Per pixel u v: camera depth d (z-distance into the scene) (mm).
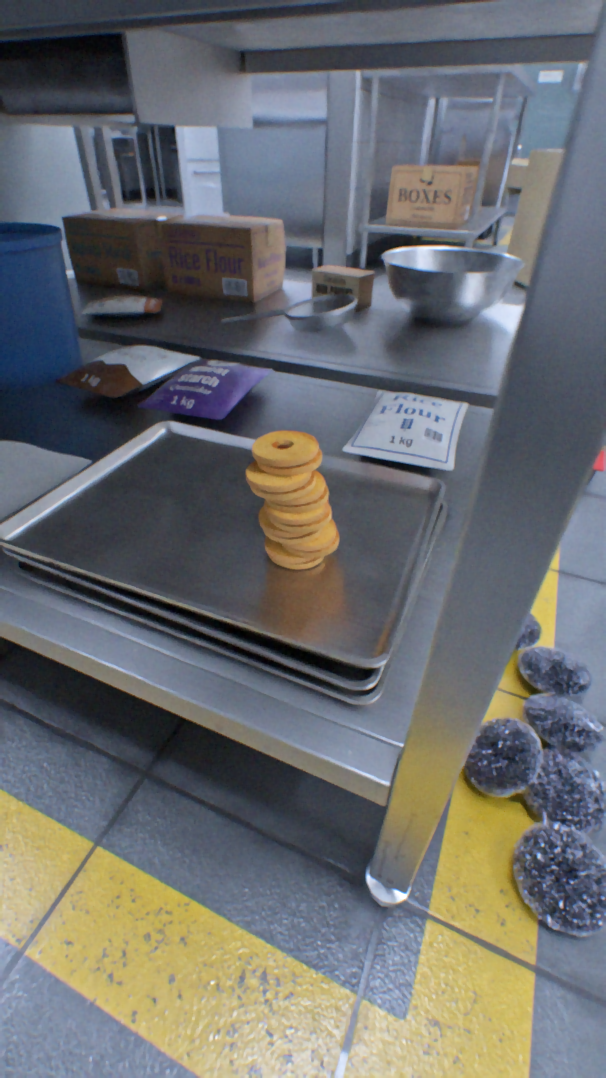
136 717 654
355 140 2516
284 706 422
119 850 532
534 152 2435
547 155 2341
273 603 450
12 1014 431
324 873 517
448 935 477
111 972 454
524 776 537
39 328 906
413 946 470
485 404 965
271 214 2800
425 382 997
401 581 478
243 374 891
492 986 448
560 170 134
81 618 497
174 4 730
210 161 3990
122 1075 404
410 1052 415
